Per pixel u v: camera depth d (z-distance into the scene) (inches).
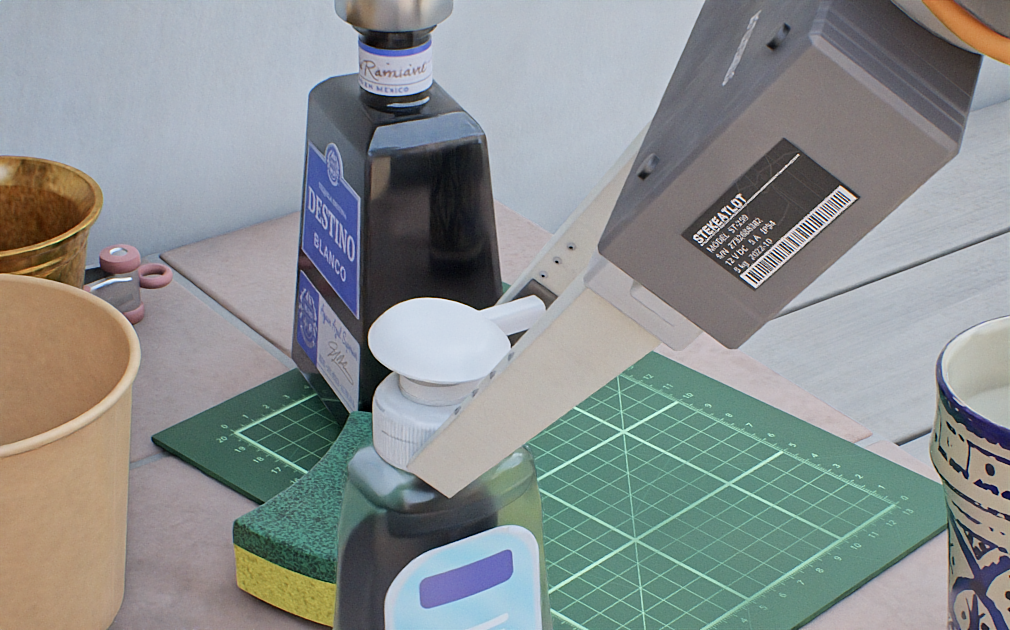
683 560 31.86
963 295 43.53
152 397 35.49
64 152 37.83
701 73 21.02
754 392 35.88
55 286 30.86
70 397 31.50
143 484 33.48
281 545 30.20
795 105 18.68
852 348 41.80
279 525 30.51
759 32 19.99
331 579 30.01
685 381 35.88
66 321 31.02
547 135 43.95
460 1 41.33
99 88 37.70
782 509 32.95
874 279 44.17
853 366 41.27
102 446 28.75
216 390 35.69
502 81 42.71
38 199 34.37
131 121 38.33
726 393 35.59
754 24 20.33
